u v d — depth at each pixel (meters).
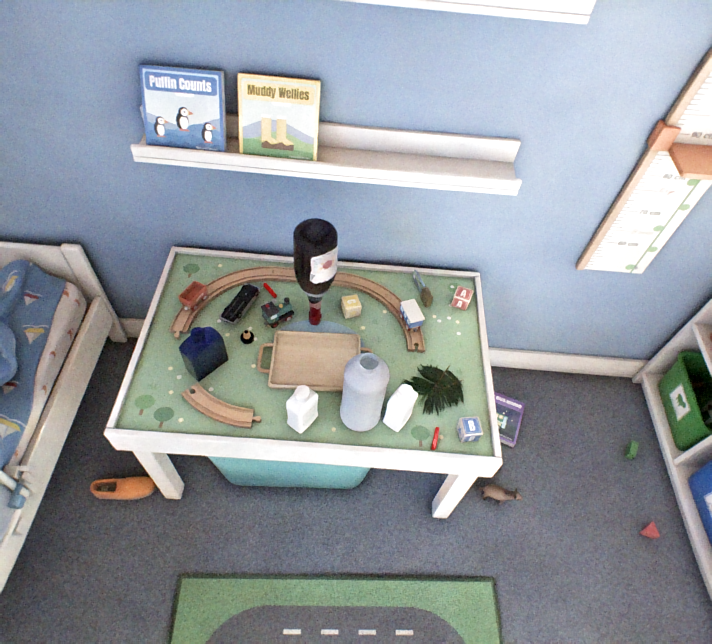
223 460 1.253
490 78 0.968
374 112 1.035
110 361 1.667
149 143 1.027
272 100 0.986
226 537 1.384
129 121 1.082
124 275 1.487
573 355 1.682
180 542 1.370
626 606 1.351
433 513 1.432
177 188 1.219
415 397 1.044
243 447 1.070
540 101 0.999
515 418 1.618
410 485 1.495
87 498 1.419
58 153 1.157
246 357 1.186
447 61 0.947
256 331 1.229
